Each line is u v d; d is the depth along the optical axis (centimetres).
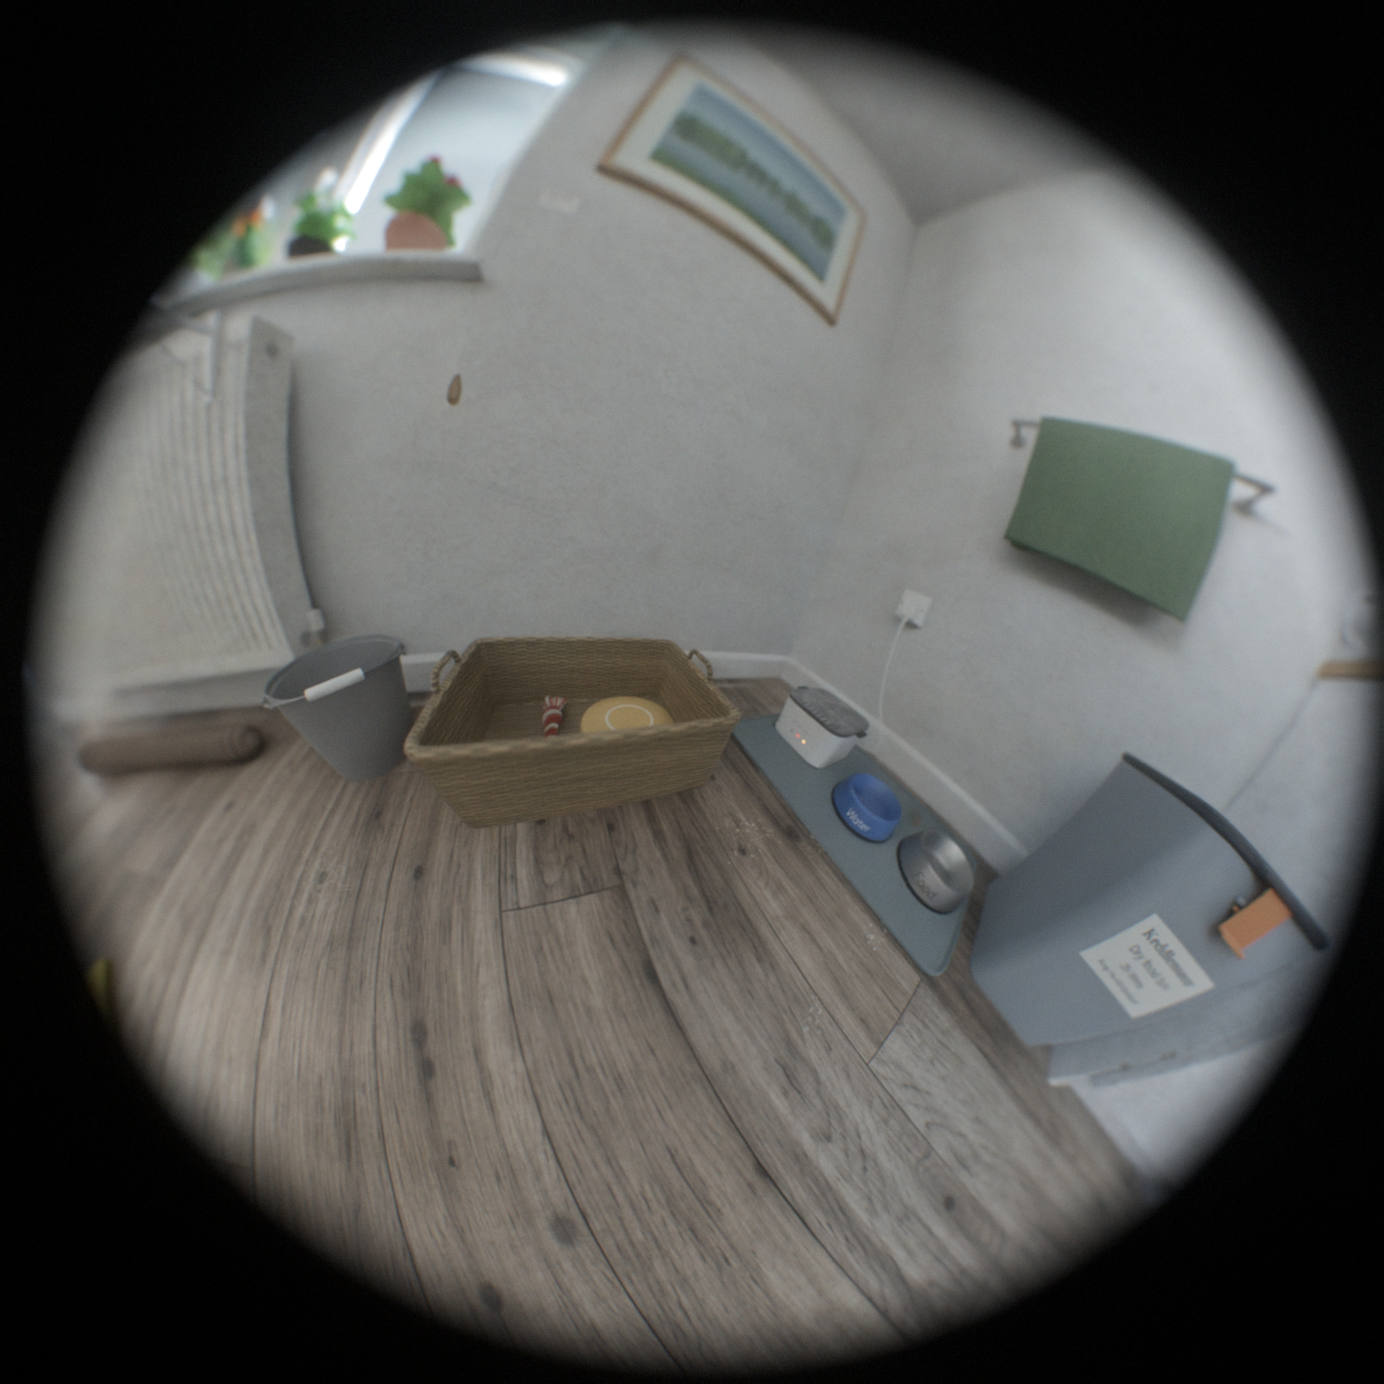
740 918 25.9
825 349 31.8
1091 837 12.5
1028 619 31.6
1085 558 15.7
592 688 55.0
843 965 21.0
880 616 65.3
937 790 51.3
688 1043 12.7
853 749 67.7
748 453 47.3
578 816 32.8
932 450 39.2
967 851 38.8
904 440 44.5
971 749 45.0
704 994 17.4
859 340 30.2
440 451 20.9
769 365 33.2
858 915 27.4
